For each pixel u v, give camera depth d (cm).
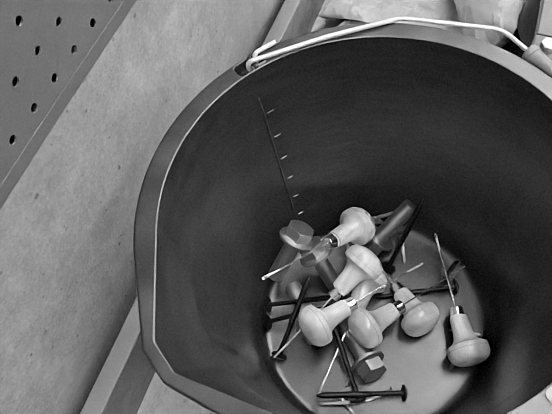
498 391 45.7
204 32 61.5
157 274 39.7
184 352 38.8
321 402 58.1
